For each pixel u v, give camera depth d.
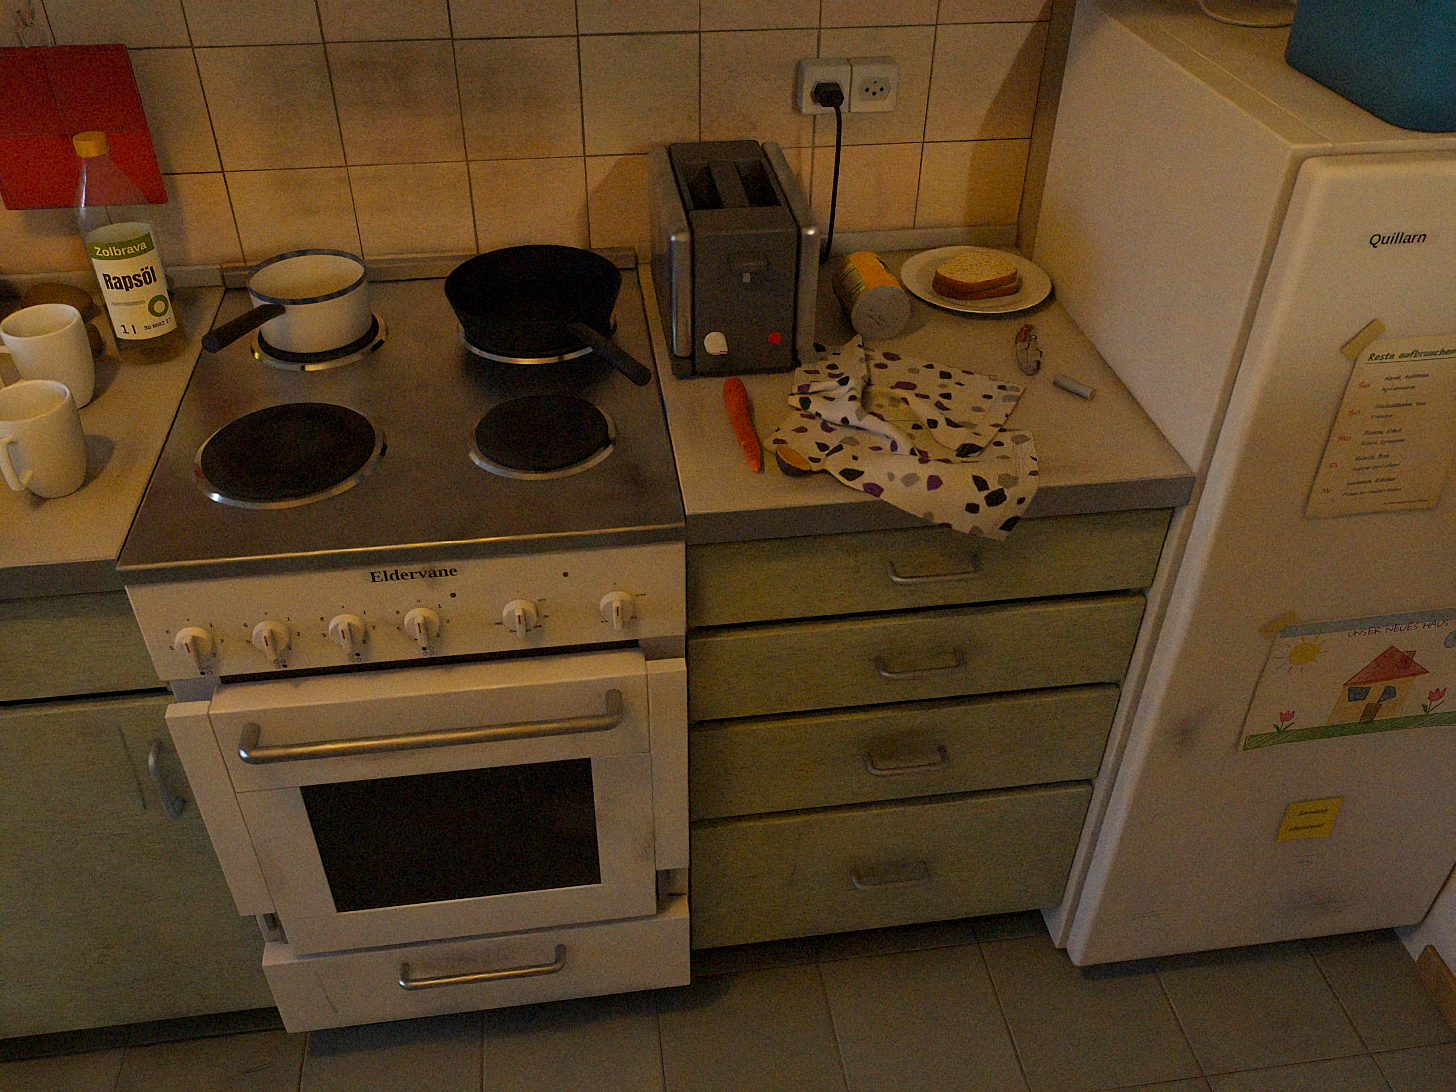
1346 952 1.879
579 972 1.645
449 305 1.606
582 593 1.273
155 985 1.614
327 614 1.243
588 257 1.604
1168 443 1.359
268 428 1.346
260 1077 1.705
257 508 1.246
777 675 1.430
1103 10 1.451
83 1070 1.710
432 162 1.593
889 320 1.525
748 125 1.620
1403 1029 1.778
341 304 1.457
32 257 1.592
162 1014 1.653
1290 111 1.169
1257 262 1.166
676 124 1.606
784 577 1.341
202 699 1.316
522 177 1.619
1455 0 1.054
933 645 1.437
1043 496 1.299
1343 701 1.486
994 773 1.594
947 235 1.747
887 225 1.735
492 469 1.302
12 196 1.487
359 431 1.343
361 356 1.493
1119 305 1.459
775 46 1.563
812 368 1.477
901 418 1.390
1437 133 1.124
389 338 1.534
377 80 1.520
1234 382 1.246
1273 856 1.671
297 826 1.389
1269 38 1.364
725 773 1.520
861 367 1.450
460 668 1.324
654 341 1.534
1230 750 1.518
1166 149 1.319
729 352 1.434
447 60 1.517
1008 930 1.904
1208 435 1.283
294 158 1.563
